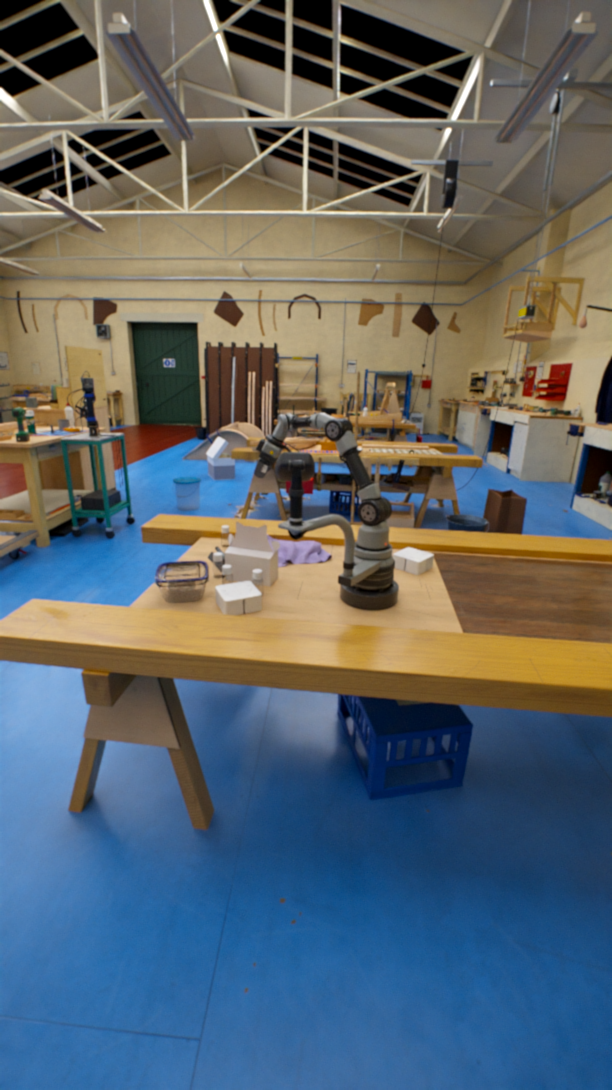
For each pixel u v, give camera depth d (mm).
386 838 1361
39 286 11671
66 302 11765
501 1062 892
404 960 1063
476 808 1464
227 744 1702
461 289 11203
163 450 8439
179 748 1329
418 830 1387
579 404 6288
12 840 1316
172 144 9087
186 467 6900
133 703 1304
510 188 7480
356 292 11352
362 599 1359
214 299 11502
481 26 4579
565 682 1003
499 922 1144
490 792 1524
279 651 1095
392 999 991
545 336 7078
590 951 1081
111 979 1011
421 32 4930
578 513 4956
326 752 1678
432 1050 910
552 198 7317
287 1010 969
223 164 10048
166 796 1480
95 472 4059
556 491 5975
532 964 1056
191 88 7754
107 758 1621
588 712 1009
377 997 994
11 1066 865
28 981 999
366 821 1414
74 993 983
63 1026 928
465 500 5374
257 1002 981
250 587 1379
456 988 1012
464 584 1559
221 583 1522
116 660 1108
